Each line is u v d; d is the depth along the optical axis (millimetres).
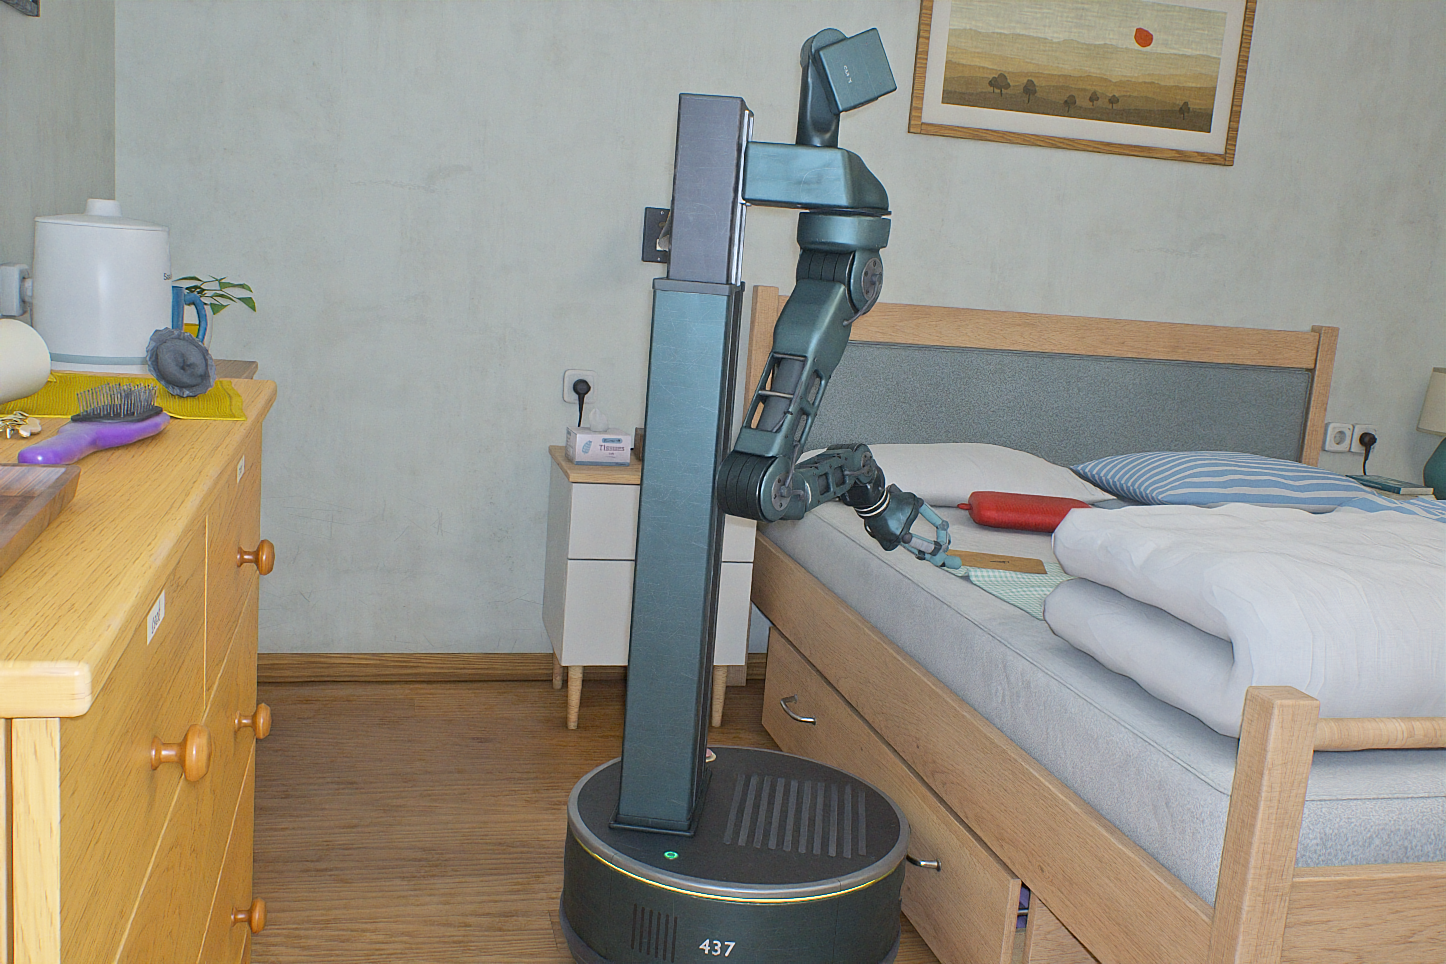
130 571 678
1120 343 3519
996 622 2097
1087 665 1893
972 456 3118
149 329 1942
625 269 3224
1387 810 1519
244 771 1416
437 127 3059
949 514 2951
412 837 2443
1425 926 1460
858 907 1894
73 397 1237
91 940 639
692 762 1956
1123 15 3400
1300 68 3563
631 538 2946
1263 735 1363
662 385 1867
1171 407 3582
